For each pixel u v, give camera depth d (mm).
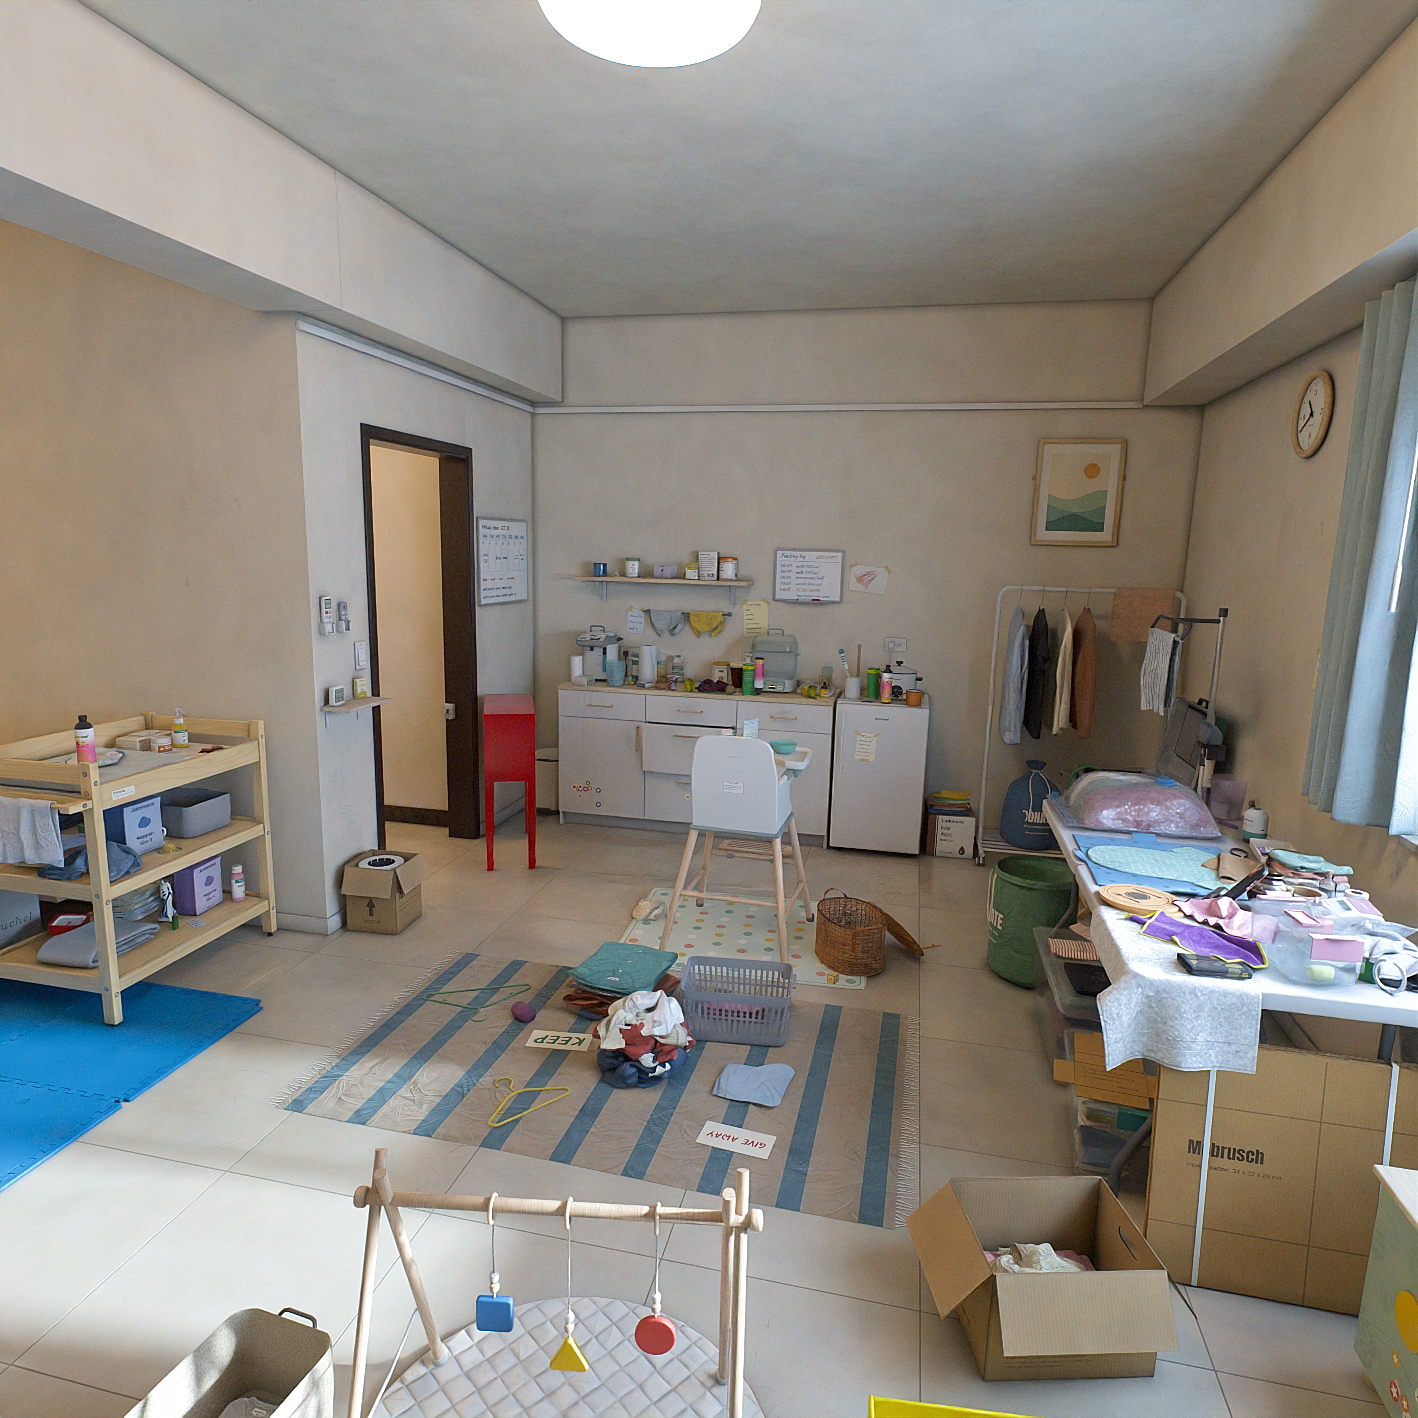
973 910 4309
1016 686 4633
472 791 5103
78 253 3596
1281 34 2310
